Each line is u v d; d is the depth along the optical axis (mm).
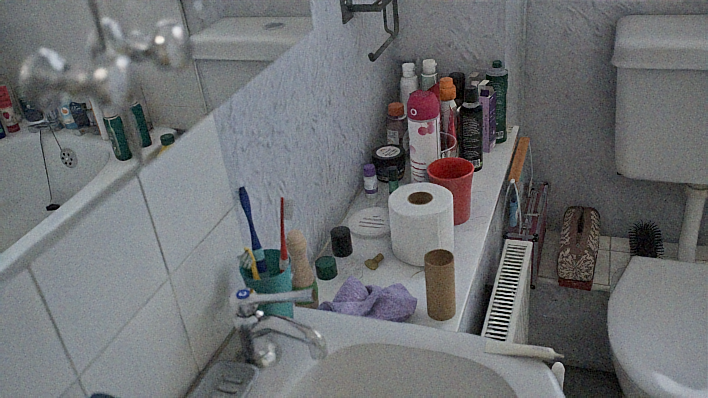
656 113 1392
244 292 772
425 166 1185
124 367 662
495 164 1345
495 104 1361
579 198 1756
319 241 1136
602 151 1666
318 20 1051
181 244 737
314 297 750
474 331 1290
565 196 1766
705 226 1678
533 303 1715
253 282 800
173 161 709
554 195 1776
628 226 1751
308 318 875
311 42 1032
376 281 1057
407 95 1390
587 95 1603
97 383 627
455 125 1358
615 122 1457
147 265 683
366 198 1283
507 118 1485
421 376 827
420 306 994
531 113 1676
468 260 1080
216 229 804
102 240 616
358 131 1272
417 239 1051
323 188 1131
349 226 1187
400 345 821
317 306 997
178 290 740
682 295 1367
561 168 1728
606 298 1631
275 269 862
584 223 1636
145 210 672
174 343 741
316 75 1060
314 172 1090
